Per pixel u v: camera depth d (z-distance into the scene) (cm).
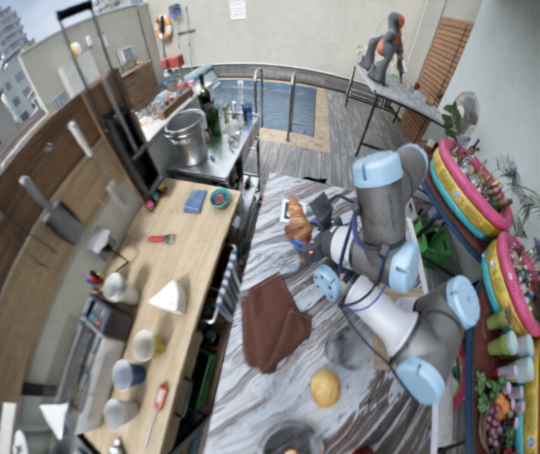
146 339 39.9
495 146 94.8
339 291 32.7
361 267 23.5
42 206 22.8
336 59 316.2
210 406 81.3
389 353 23.6
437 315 21.6
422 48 205.9
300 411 29.8
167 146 80.6
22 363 15.2
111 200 53.3
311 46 310.3
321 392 29.2
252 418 29.0
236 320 39.6
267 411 29.8
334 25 264.2
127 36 247.6
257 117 110.4
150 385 37.1
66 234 31.9
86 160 36.6
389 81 198.1
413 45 230.1
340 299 31.8
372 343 36.5
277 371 34.1
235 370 33.9
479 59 92.8
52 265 28.7
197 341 57.7
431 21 163.1
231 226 72.0
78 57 152.9
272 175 64.8
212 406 91.1
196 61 377.3
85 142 32.7
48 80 123.9
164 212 68.3
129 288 44.6
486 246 69.6
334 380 30.4
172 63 86.2
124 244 59.8
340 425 27.7
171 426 39.7
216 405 29.9
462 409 71.6
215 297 115.6
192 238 62.3
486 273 56.0
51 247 28.3
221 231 64.2
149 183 63.3
